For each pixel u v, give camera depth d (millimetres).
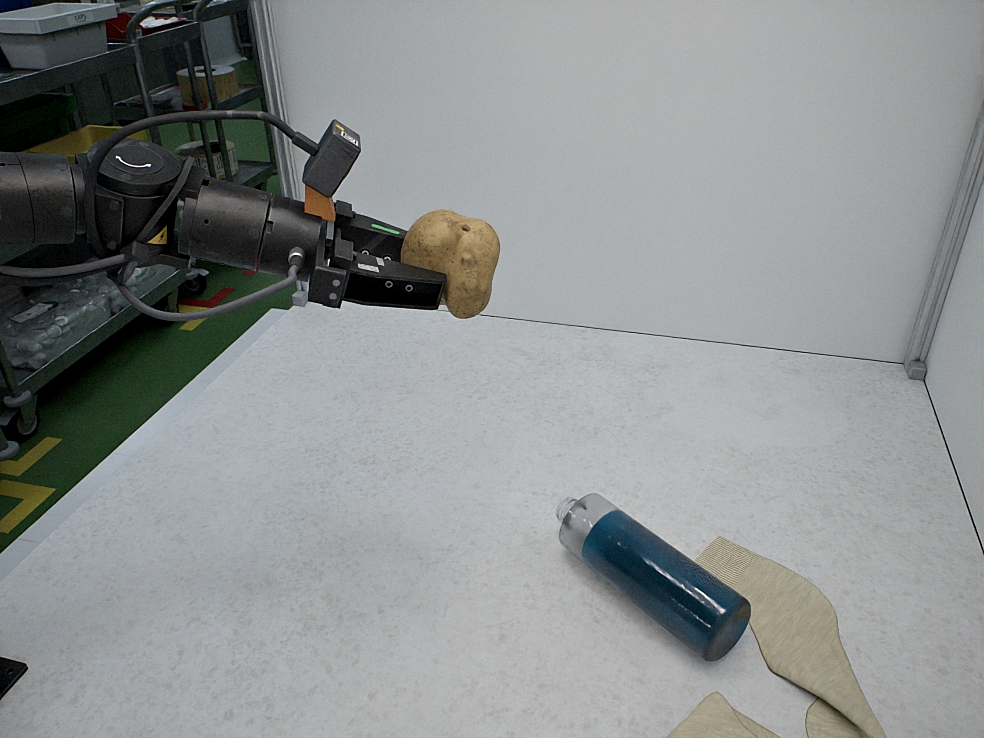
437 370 1055
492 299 1169
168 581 742
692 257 1053
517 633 684
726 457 887
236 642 681
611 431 932
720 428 934
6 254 1933
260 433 940
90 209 503
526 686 639
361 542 782
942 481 846
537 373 1045
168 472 880
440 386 1022
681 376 1033
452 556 764
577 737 600
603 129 998
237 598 723
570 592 723
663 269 1073
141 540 789
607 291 1112
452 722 613
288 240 551
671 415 958
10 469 2019
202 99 3236
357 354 1095
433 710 622
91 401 2282
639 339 1118
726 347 1095
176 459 900
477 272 574
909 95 888
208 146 3090
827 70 897
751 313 1072
